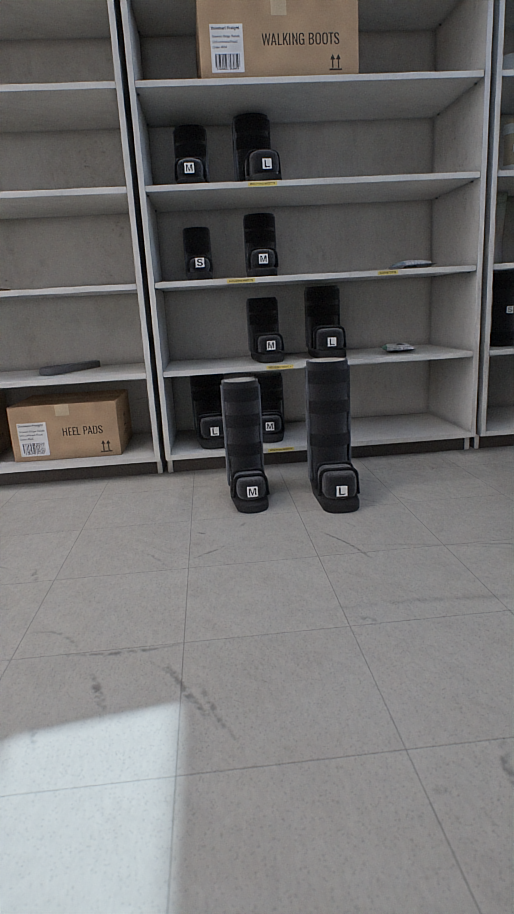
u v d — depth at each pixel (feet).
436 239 7.534
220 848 2.098
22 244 7.268
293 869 2.005
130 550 4.745
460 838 2.083
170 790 2.363
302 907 1.878
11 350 7.574
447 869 1.974
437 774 2.365
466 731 2.587
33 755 2.593
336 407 5.609
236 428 5.716
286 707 2.806
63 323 7.548
